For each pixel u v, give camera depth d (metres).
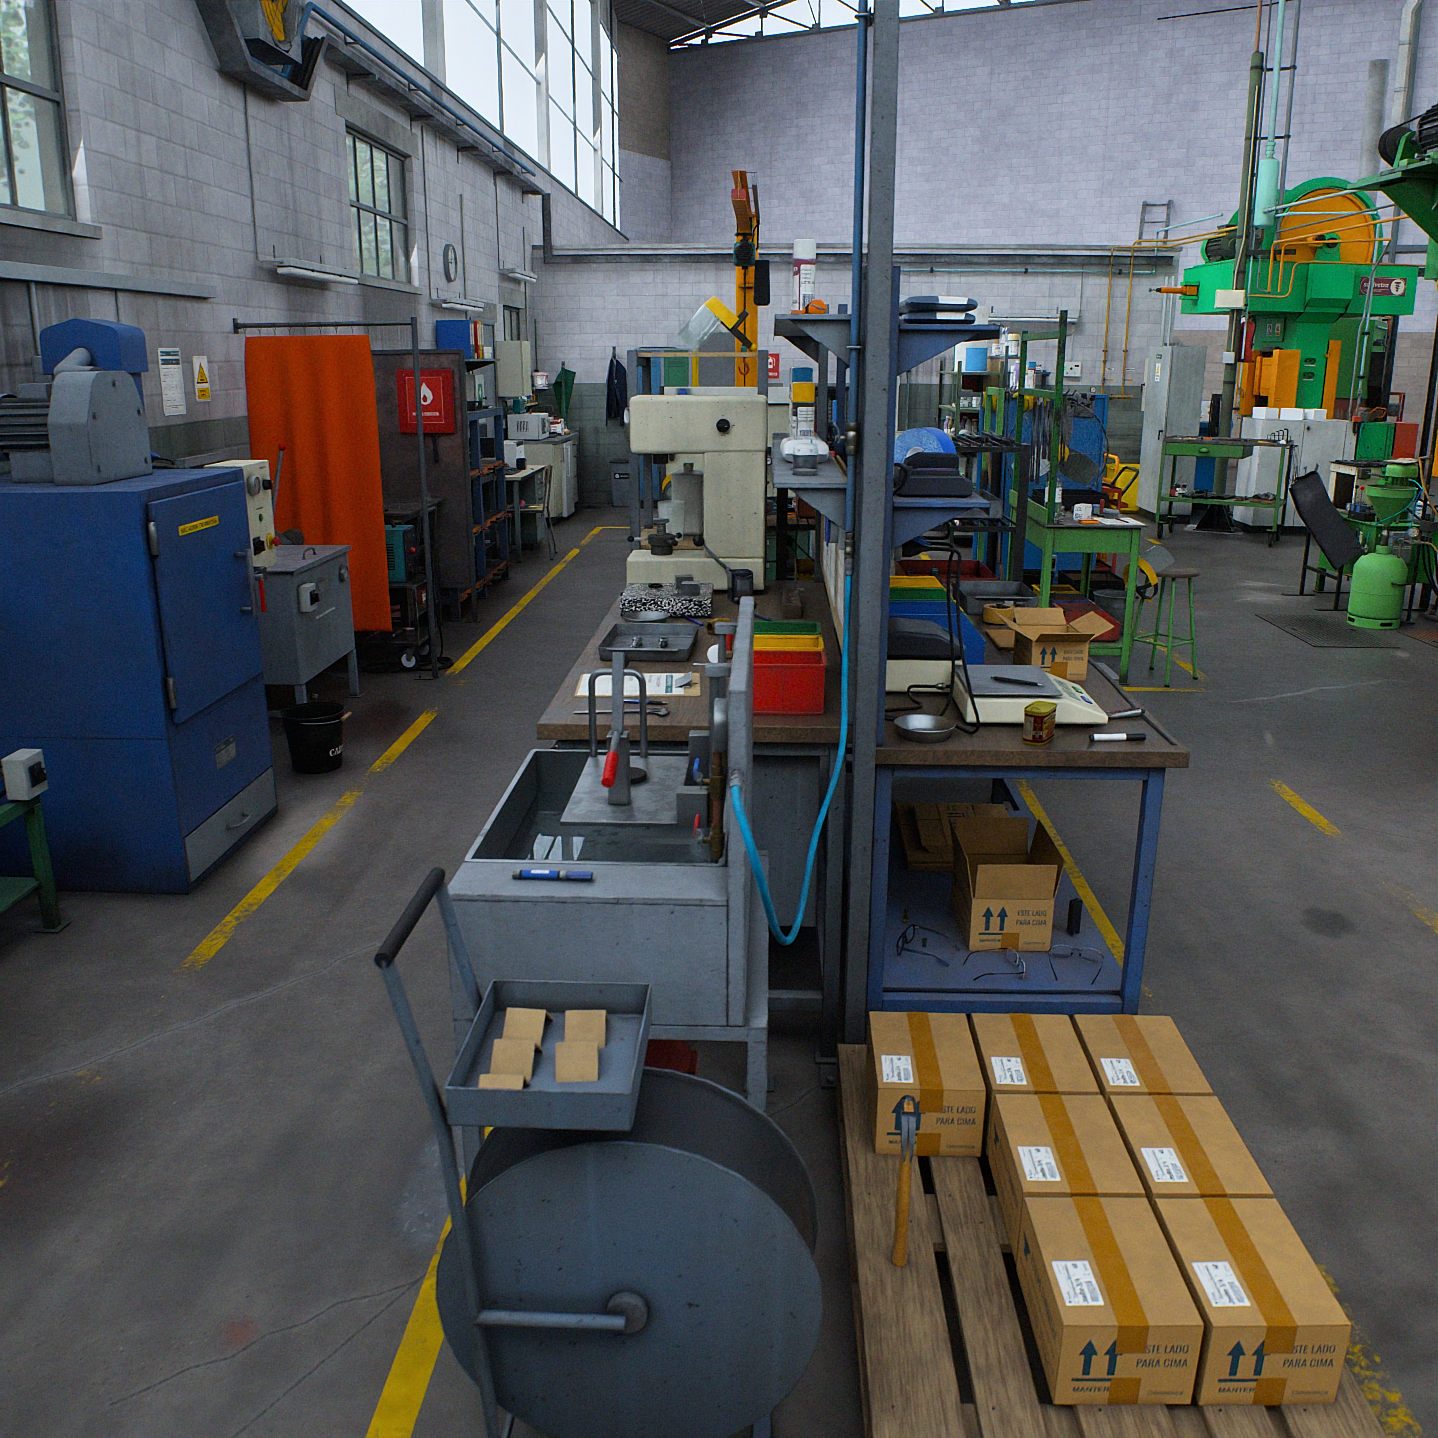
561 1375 1.808
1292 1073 3.048
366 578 6.769
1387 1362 2.134
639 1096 1.814
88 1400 2.057
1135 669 7.080
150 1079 3.026
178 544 3.934
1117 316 14.286
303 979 3.535
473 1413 2.054
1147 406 13.746
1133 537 6.528
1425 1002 3.377
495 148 12.350
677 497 5.024
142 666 3.870
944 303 2.736
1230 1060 3.111
